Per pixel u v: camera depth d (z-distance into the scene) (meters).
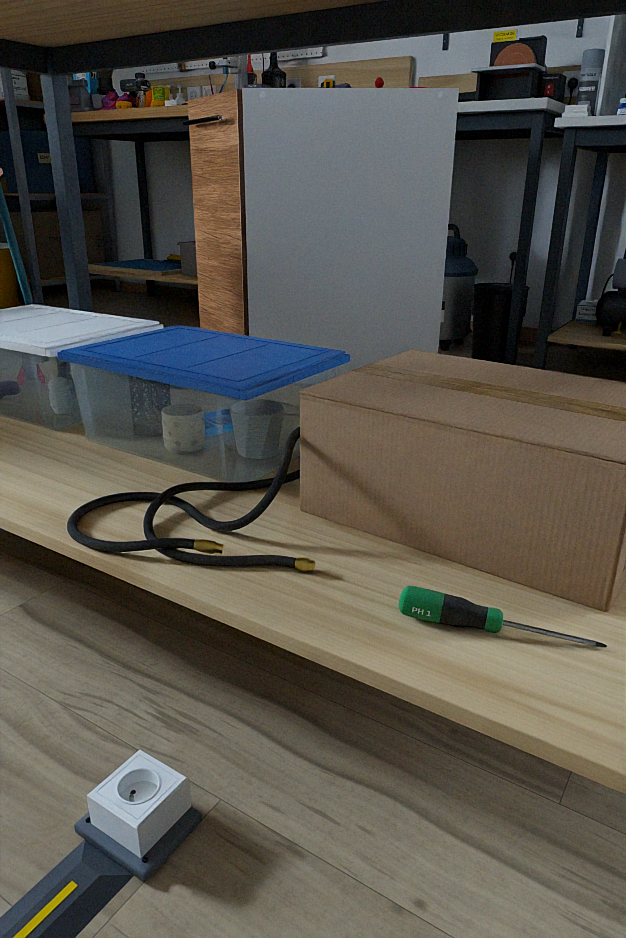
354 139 1.636
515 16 0.955
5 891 0.626
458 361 0.947
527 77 2.308
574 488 0.645
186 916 0.606
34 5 1.098
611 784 0.491
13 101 3.291
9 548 1.211
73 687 0.880
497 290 2.395
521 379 0.861
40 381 1.382
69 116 1.502
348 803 0.719
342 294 1.777
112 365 0.978
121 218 3.958
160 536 0.801
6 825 0.690
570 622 0.651
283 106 1.621
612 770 0.488
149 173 3.739
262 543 0.788
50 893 0.616
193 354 1.019
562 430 0.682
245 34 1.186
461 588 0.704
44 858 0.657
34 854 0.661
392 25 1.049
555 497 0.659
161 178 3.705
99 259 3.964
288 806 0.715
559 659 0.600
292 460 1.026
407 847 0.672
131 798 0.667
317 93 1.605
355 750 0.786
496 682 0.571
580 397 0.790
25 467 0.991
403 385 0.830
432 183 1.659
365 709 0.848
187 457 1.033
